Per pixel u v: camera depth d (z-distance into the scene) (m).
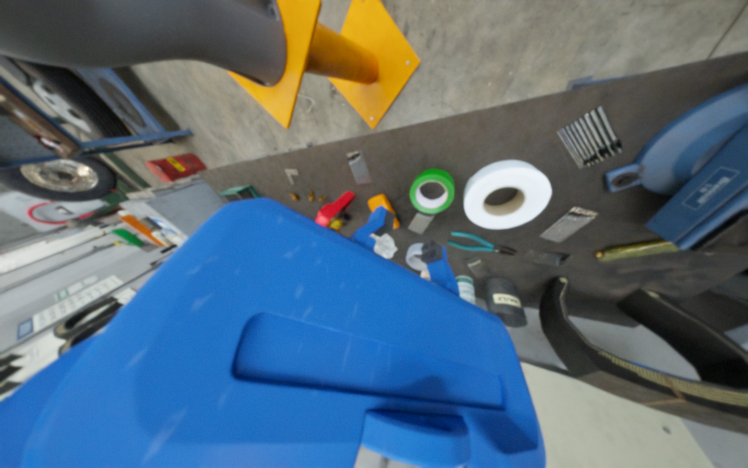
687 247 0.244
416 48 0.853
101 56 0.236
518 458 0.065
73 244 3.061
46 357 0.917
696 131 0.229
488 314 0.119
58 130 1.260
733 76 0.208
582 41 0.675
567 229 0.386
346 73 0.721
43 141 1.357
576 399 0.413
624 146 0.277
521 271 0.514
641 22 0.609
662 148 0.252
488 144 0.340
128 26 0.238
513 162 0.329
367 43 0.897
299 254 0.060
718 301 0.537
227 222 0.051
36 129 1.241
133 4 0.235
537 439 0.080
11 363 0.935
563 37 0.685
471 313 0.106
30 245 3.882
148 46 0.261
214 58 0.339
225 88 1.392
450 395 0.073
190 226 1.217
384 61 0.919
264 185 0.701
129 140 1.539
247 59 0.370
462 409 0.071
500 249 0.475
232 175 0.737
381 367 0.061
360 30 0.874
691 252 0.335
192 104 1.634
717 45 0.590
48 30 0.194
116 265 1.824
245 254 0.050
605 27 0.640
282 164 0.584
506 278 0.554
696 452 0.330
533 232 0.423
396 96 1.012
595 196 0.332
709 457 0.342
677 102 0.233
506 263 0.515
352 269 0.070
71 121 2.166
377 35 0.864
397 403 0.057
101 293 1.391
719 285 0.571
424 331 0.078
